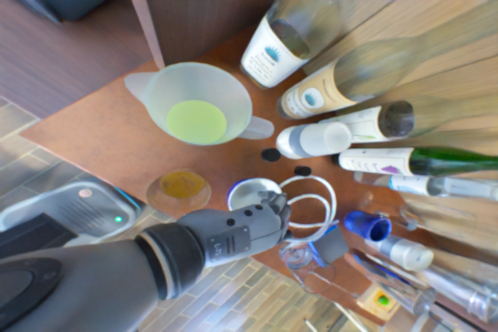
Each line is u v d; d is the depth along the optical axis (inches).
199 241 4.78
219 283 54.71
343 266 19.28
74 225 31.36
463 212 16.79
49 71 10.47
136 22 11.59
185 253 4.16
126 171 10.64
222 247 5.31
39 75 10.35
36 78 10.32
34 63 10.20
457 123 10.32
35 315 2.36
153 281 3.59
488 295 16.10
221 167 12.71
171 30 7.31
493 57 7.29
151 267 3.78
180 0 6.22
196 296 52.60
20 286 2.59
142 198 11.17
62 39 10.47
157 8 5.90
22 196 35.55
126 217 34.10
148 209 44.30
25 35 9.91
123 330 3.01
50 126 9.13
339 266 19.03
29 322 2.28
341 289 19.75
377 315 21.96
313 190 16.13
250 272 58.28
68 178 37.74
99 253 3.48
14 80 10.02
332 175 16.70
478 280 17.01
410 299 12.98
